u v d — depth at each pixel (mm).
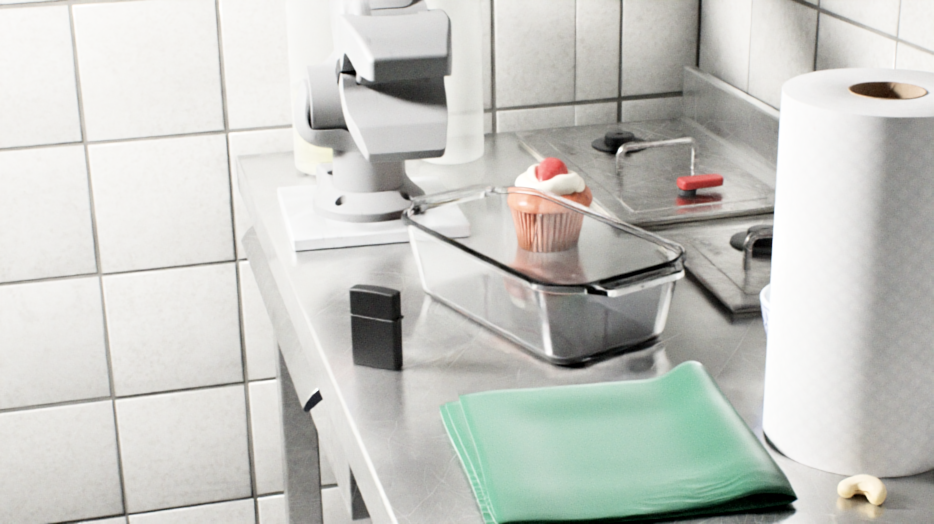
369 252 1349
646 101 1796
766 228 1321
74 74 1621
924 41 1308
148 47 1630
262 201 1494
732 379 1084
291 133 1701
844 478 944
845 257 900
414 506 920
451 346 1148
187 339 1754
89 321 1718
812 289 921
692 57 1791
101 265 1700
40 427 1746
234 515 1847
